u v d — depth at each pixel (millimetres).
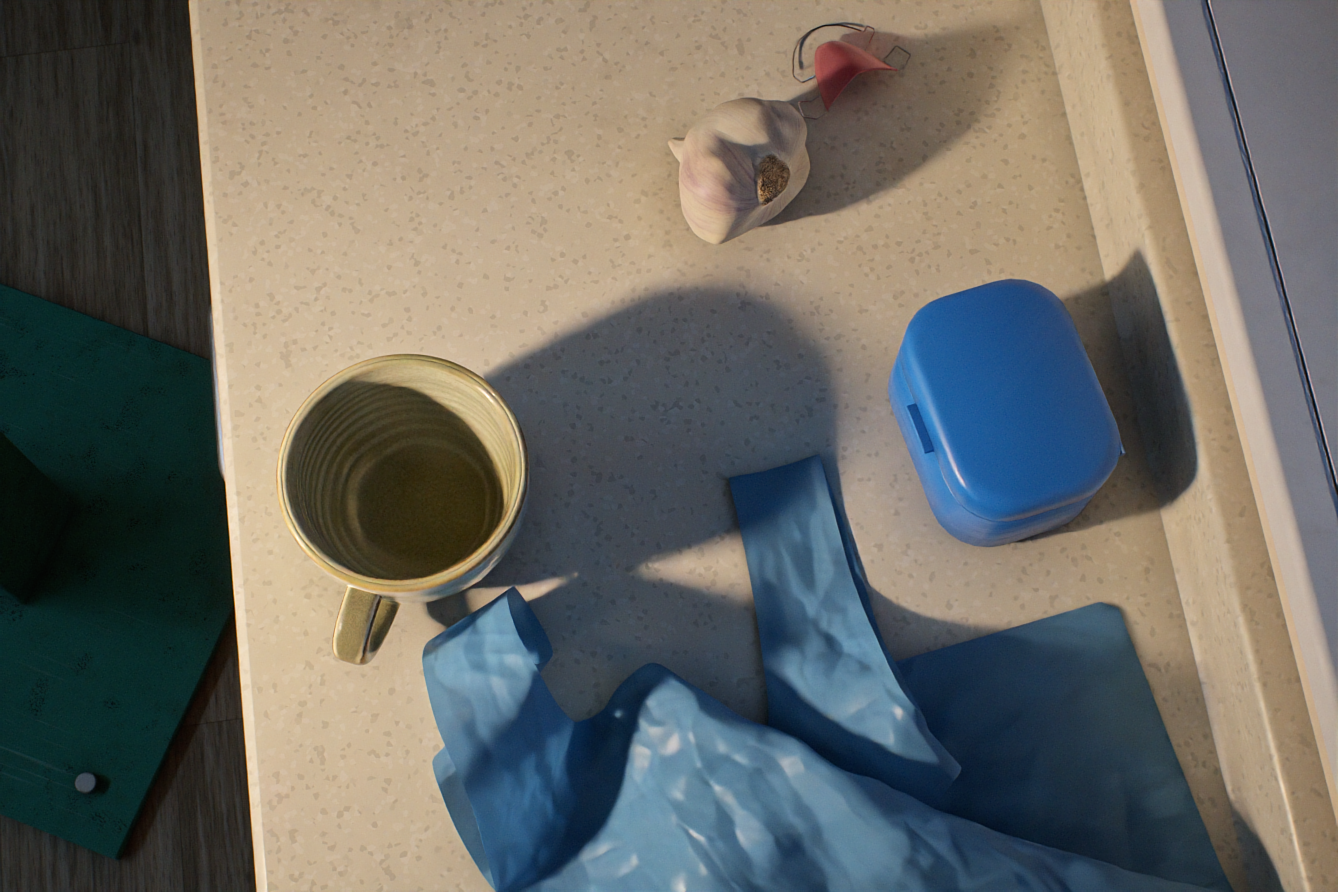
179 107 1847
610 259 854
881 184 867
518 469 755
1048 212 864
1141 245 813
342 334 842
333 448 795
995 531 785
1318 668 670
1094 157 862
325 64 884
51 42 1868
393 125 874
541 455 825
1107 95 832
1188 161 732
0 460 1525
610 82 882
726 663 797
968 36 892
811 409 833
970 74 885
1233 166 725
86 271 1793
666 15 894
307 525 756
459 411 797
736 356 840
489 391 764
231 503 818
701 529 815
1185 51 740
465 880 768
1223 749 786
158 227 1807
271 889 767
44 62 1861
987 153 873
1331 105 734
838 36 891
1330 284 710
